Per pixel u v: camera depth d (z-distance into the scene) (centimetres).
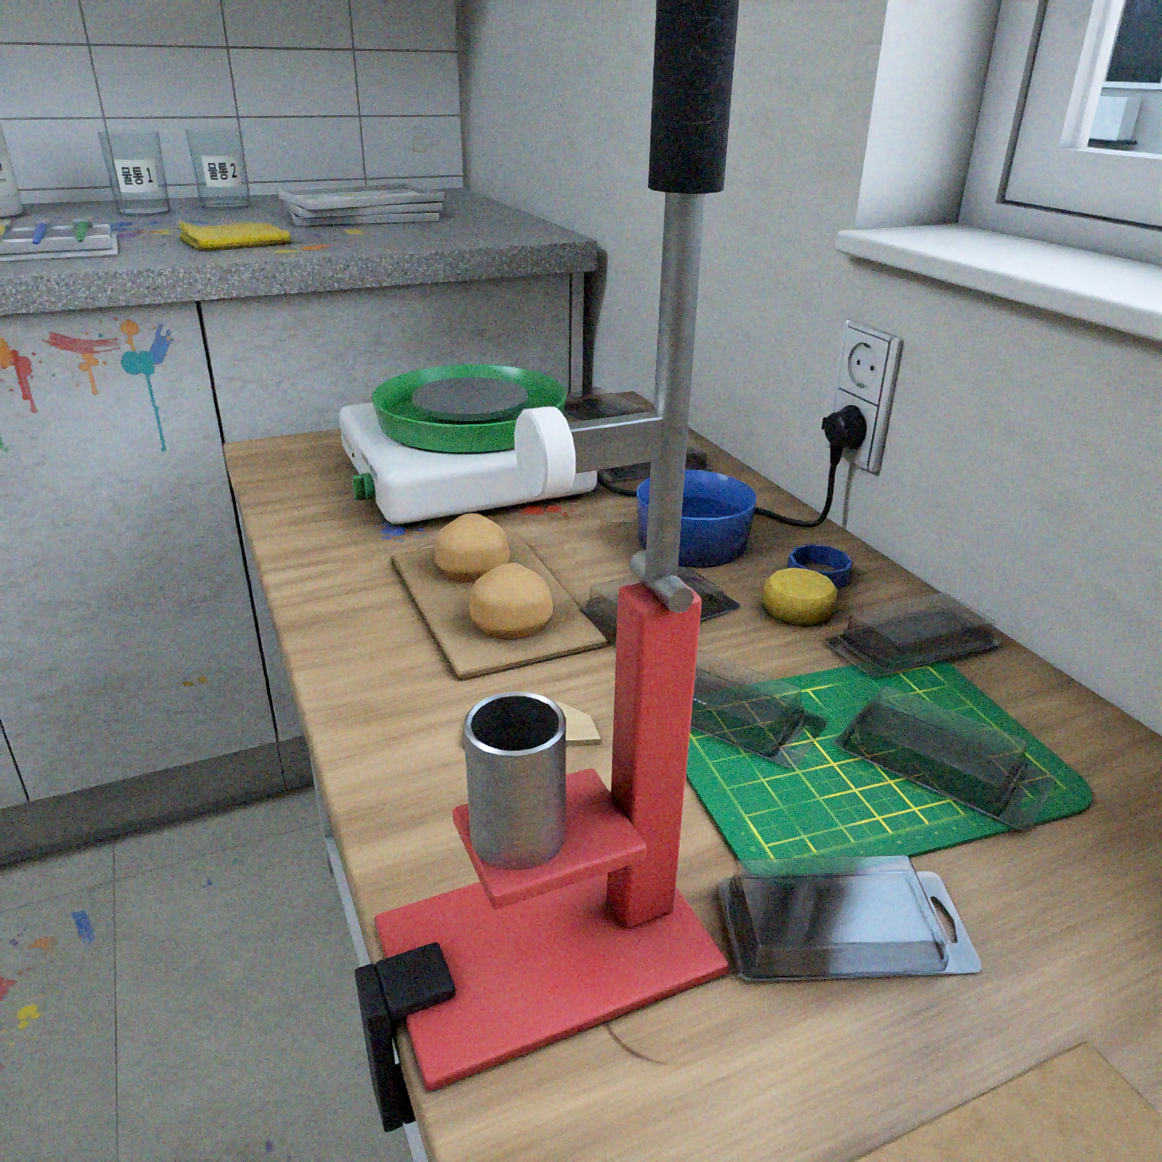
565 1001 44.2
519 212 147.3
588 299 136.9
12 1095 111.9
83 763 134.3
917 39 77.4
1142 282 64.7
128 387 114.2
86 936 132.0
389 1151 106.9
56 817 143.6
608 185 124.5
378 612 76.1
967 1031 44.1
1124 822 56.4
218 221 135.0
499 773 38.6
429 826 55.2
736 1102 40.9
